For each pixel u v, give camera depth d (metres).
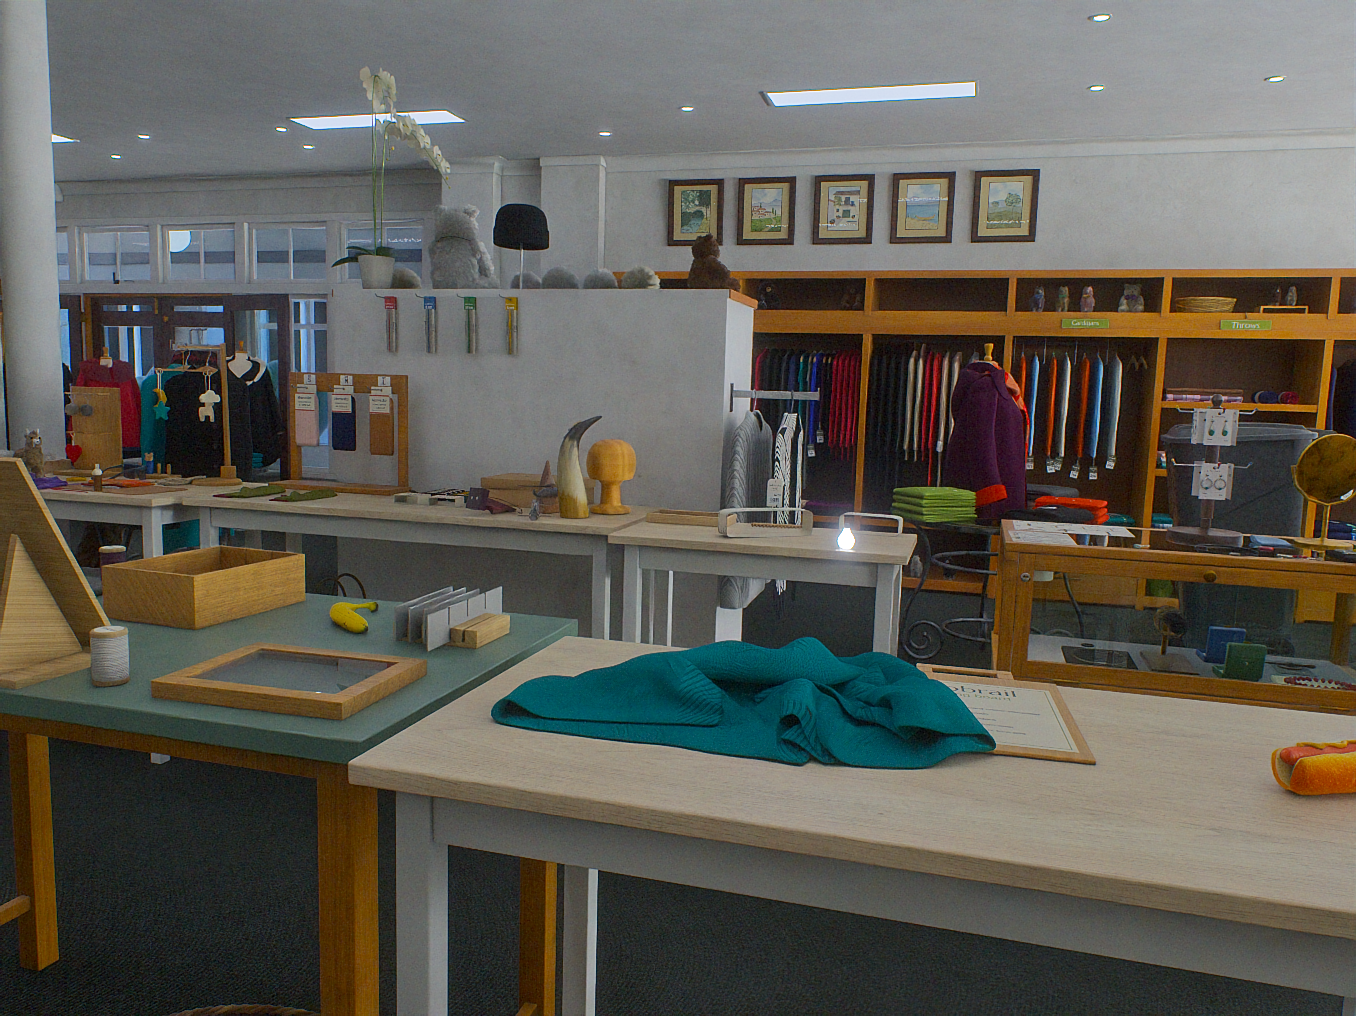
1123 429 6.868
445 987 1.155
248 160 8.357
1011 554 2.491
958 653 5.213
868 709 1.205
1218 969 0.890
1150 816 0.993
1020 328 6.429
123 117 7.067
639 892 2.651
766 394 3.470
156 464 4.102
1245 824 0.980
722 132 7.005
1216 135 6.656
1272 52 5.104
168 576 1.696
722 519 2.794
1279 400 6.217
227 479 3.783
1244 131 6.584
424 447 3.758
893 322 6.656
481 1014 2.119
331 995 1.275
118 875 2.661
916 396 6.699
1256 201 6.697
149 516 3.326
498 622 1.691
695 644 3.543
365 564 3.885
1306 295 6.375
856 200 7.396
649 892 2.652
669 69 5.655
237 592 1.771
